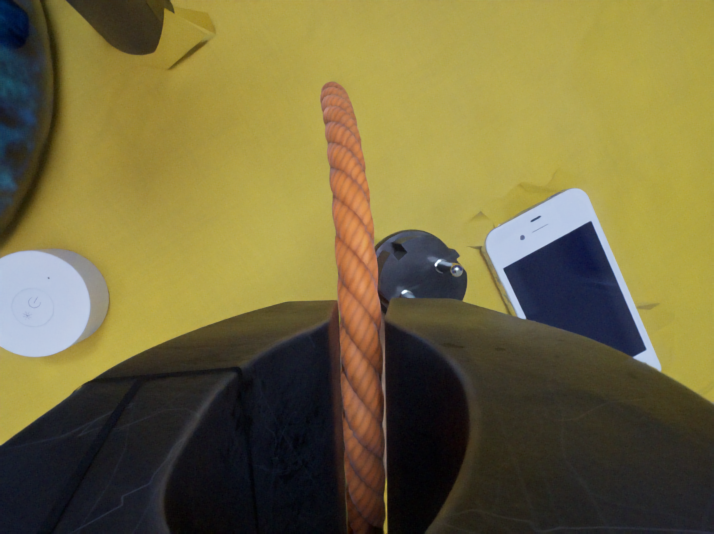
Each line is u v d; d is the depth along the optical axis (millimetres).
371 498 103
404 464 74
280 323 74
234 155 242
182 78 235
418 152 252
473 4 247
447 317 75
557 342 59
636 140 266
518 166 257
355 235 100
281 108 242
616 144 264
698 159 271
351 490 103
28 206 233
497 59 252
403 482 76
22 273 215
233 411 51
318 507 78
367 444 99
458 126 253
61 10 225
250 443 55
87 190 235
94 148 234
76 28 227
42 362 242
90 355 244
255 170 244
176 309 246
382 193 252
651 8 259
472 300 265
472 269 262
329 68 242
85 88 230
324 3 239
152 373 51
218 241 245
